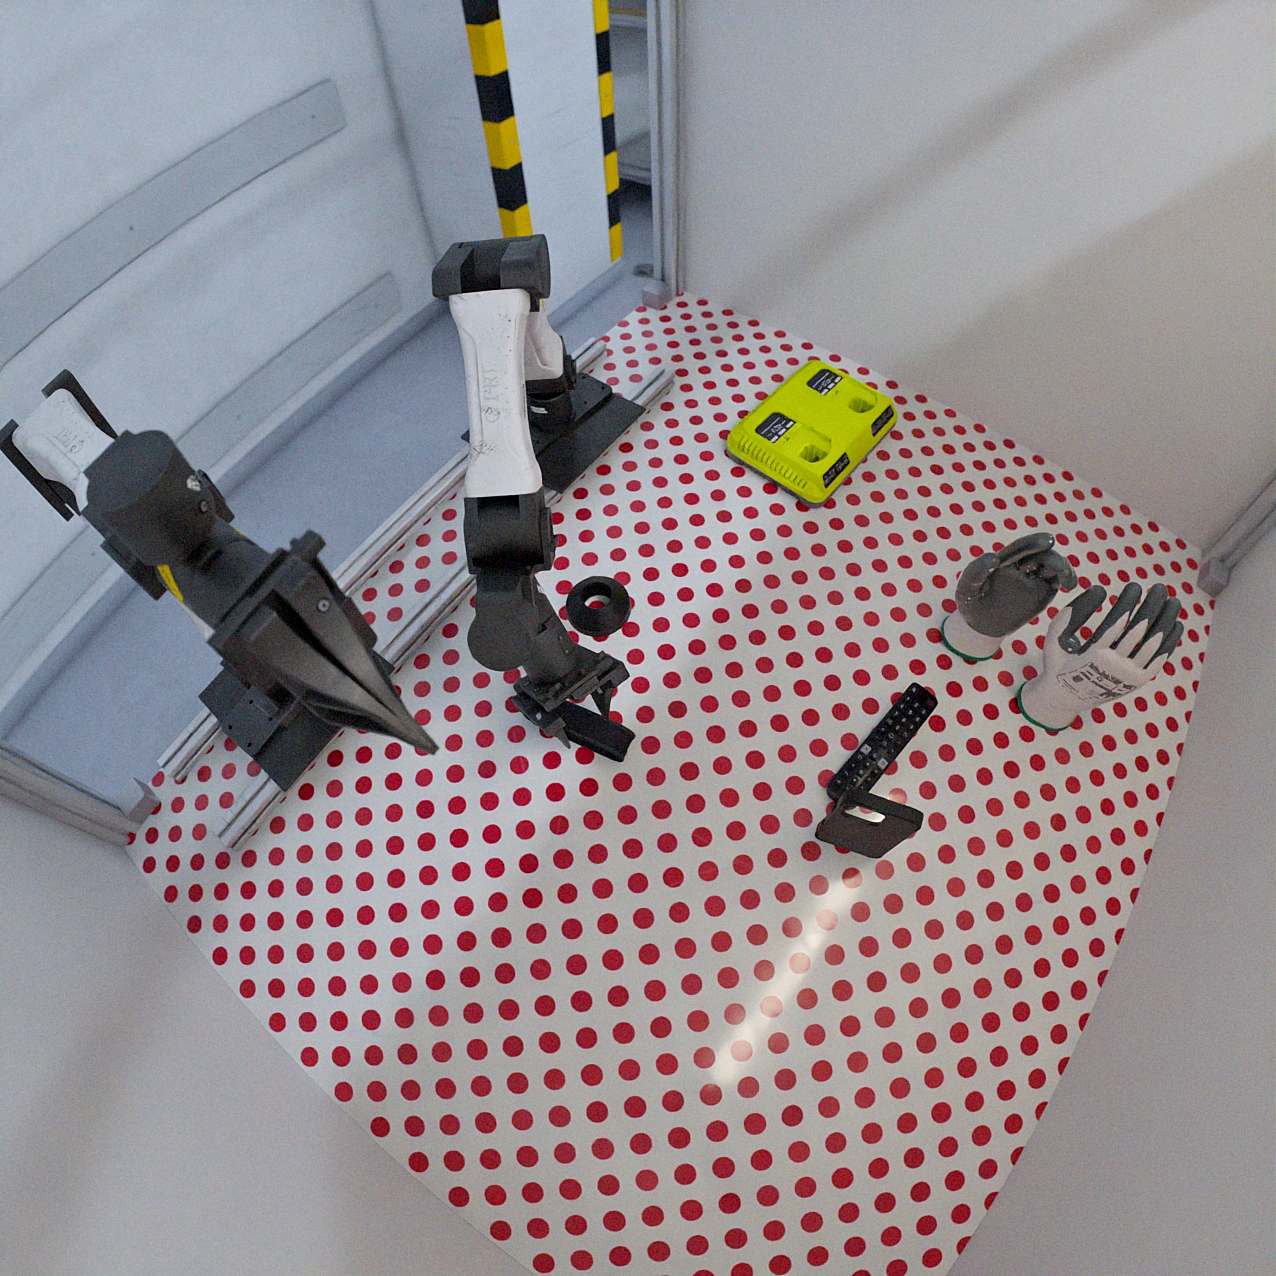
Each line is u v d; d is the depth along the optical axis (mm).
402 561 928
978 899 679
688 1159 568
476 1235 522
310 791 769
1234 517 809
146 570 384
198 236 1499
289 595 317
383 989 657
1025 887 681
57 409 447
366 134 1736
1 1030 293
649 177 2511
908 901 685
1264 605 685
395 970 668
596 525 944
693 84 868
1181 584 865
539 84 1639
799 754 774
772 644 845
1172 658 807
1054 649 701
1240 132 482
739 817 741
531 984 660
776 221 982
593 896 705
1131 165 599
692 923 687
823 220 932
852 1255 507
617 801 756
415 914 698
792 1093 596
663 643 851
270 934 684
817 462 921
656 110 899
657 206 1046
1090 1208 388
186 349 1652
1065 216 702
